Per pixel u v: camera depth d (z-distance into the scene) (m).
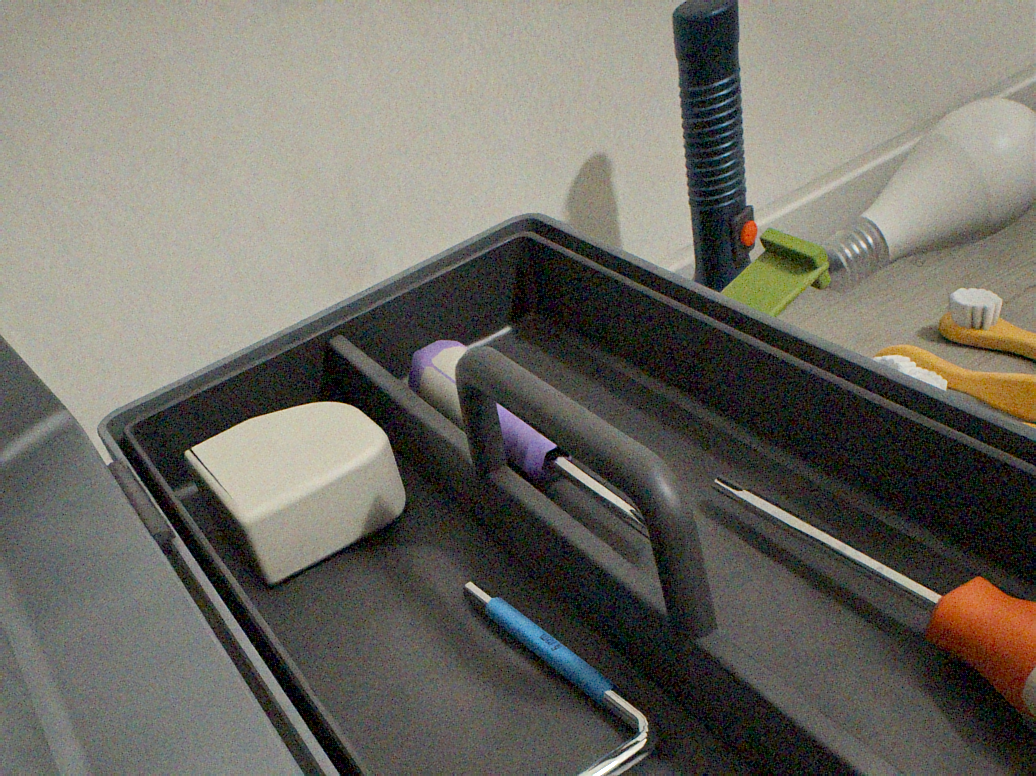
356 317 0.487
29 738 0.310
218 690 0.322
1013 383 0.480
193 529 0.400
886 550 0.357
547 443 0.413
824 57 0.588
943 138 0.562
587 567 0.344
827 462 0.384
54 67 0.452
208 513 0.478
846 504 0.377
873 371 0.356
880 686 0.320
